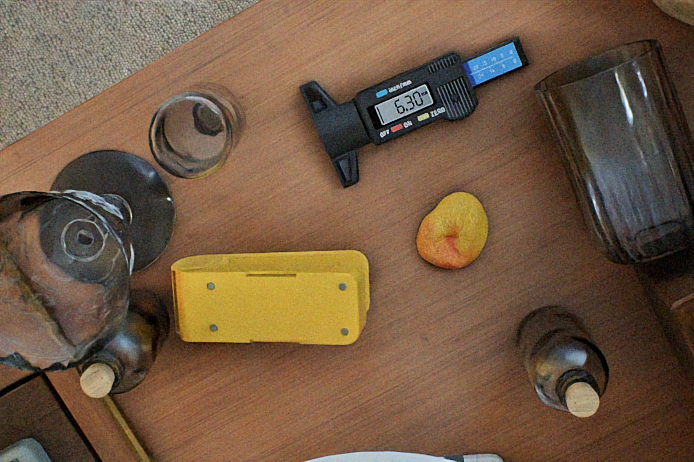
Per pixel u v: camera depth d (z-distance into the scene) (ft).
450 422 2.130
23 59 4.491
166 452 2.161
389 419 2.133
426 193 2.034
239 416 2.140
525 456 2.141
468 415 2.126
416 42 1.975
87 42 4.468
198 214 2.055
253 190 2.042
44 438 2.158
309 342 1.938
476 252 2.020
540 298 2.072
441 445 2.141
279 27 1.976
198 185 2.043
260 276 1.932
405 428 2.136
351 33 1.975
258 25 1.977
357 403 2.127
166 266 2.079
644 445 2.129
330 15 1.969
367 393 2.122
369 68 1.988
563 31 1.964
